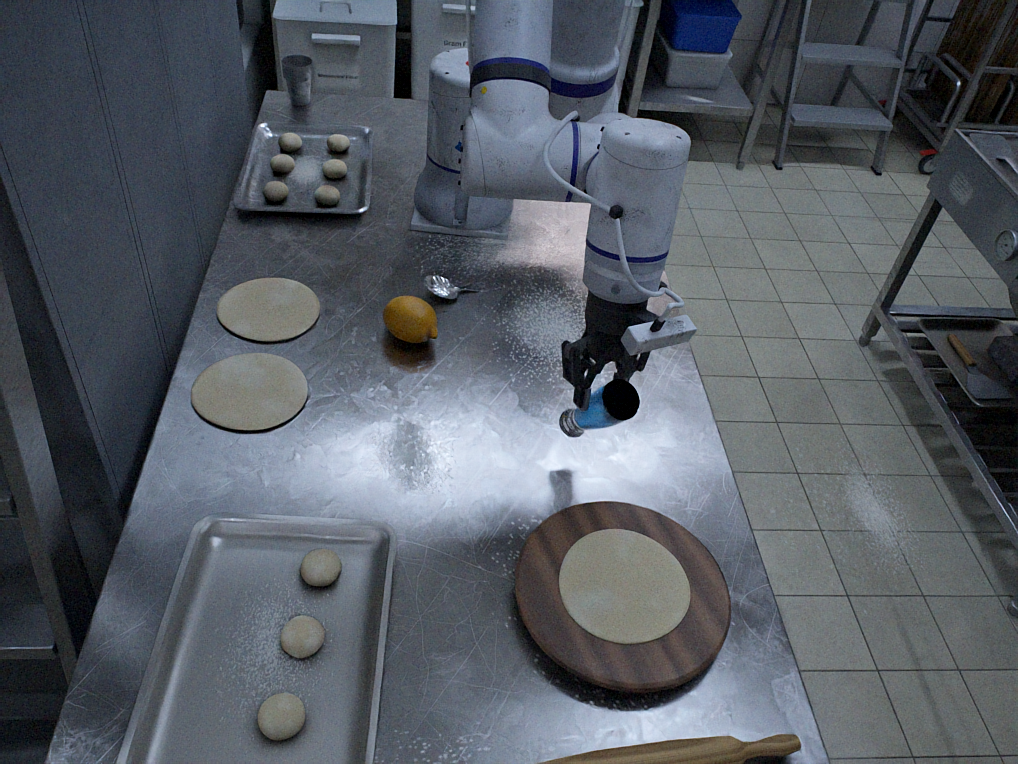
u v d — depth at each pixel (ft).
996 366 8.325
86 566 4.248
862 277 10.292
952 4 12.768
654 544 3.579
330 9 9.316
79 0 3.339
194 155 5.111
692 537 3.632
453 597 3.441
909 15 11.540
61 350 3.270
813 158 12.487
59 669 4.932
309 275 4.920
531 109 3.360
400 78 13.111
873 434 8.286
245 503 3.691
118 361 3.891
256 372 4.270
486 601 3.441
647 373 4.554
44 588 3.332
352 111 6.465
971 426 7.715
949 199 7.724
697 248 10.437
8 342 2.878
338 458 3.925
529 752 3.008
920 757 5.937
